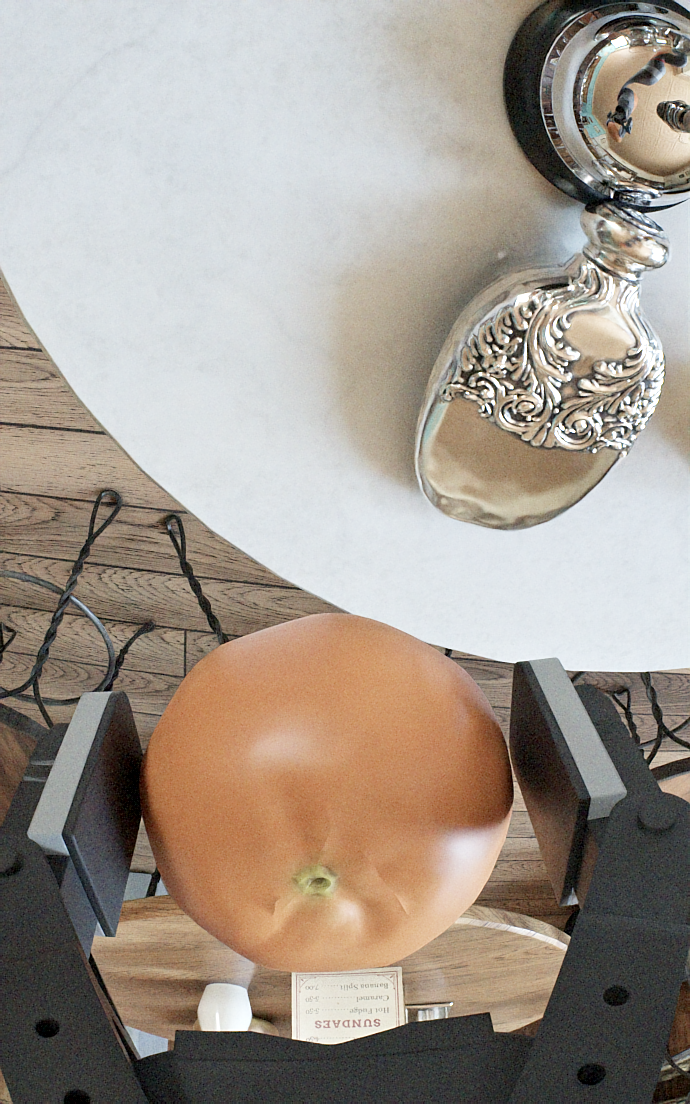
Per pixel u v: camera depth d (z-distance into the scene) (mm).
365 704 106
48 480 1204
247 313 262
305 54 204
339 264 251
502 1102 52
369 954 107
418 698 109
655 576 338
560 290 224
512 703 128
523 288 227
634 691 1530
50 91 208
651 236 206
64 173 227
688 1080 2793
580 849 94
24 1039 54
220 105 215
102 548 1292
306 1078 57
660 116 174
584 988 58
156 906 582
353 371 276
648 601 347
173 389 281
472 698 117
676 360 269
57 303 257
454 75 208
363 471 304
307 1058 60
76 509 1241
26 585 1349
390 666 112
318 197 236
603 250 215
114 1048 54
